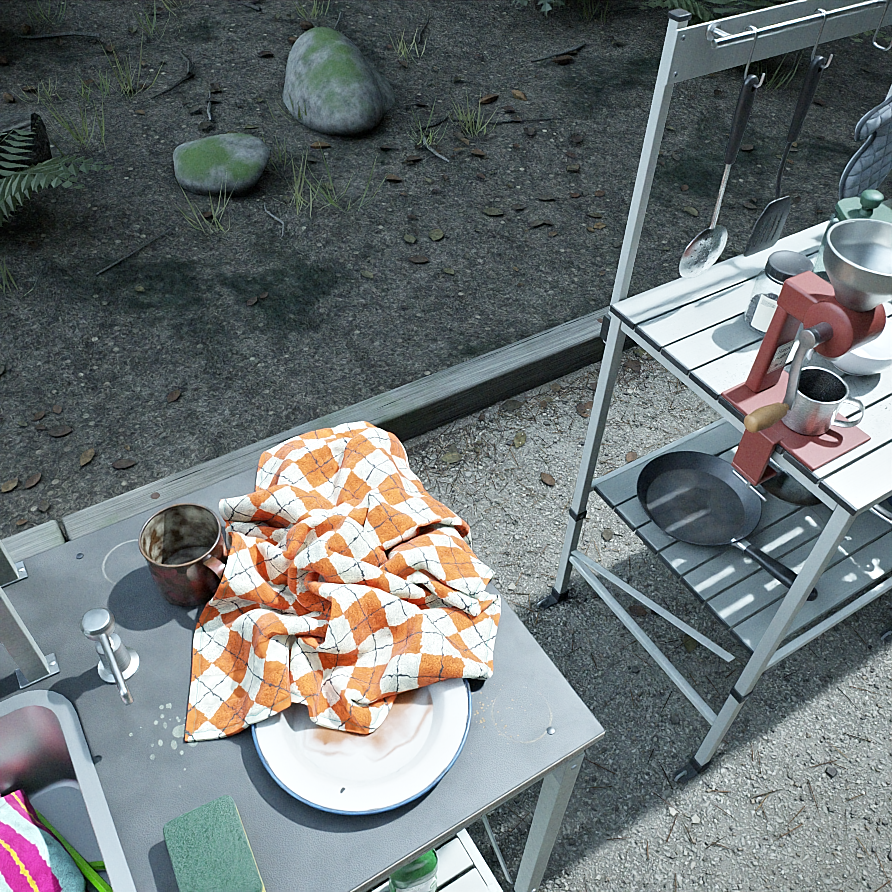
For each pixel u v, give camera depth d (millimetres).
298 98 3437
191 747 844
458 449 2303
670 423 2395
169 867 767
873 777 1710
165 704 875
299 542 941
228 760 836
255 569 949
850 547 1606
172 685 889
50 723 887
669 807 1652
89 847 912
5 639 824
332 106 3320
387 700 875
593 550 2081
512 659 921
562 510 2166
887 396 1253
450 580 938
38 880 835
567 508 2171
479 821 1629
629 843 1609
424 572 947
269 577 961
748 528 1604
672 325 1347
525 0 4261
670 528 1619
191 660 910
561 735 863
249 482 1084
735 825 1637
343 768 831
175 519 967
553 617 1947
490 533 2108
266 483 1063
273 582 963
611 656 1881
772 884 1566
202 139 3138
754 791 1684
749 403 1216
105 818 792
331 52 3401
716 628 1939
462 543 1013
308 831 792
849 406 1228
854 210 1277
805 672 1868
